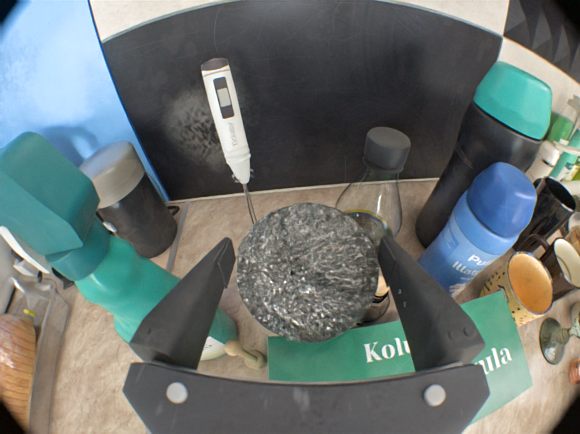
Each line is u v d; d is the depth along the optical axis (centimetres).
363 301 11.4
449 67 23.7
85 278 8.3
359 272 11.0
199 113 28.0
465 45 20.7
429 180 40.1
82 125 25.2
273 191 39.7
